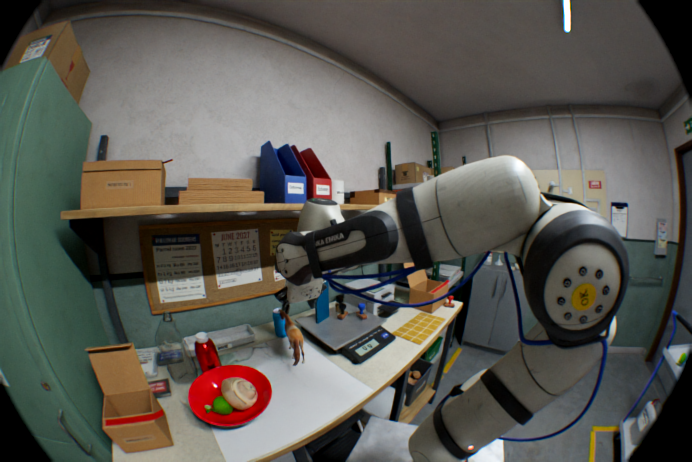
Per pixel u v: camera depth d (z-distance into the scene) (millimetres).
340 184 894
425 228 222
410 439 202
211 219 757
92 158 386
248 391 378
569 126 1078
